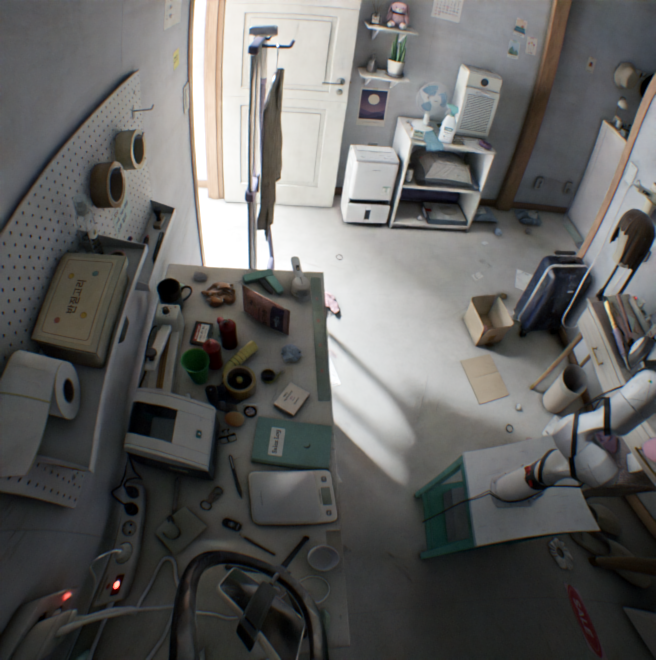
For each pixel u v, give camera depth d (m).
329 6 2.181
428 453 1.725
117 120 0.894
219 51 2.368
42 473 0.483
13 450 0.338
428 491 1.429
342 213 3.053
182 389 1.118
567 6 2.177
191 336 1.257
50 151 0.605
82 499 0.616
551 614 1.151
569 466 0.816
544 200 3.445
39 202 0.558
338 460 1.677
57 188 0.626
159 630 0.612
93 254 0.663
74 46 0.601
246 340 1.293
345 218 2.946
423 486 1.457
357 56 2.593
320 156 2.873
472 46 2.537
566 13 2.217
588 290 2.106
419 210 3.157
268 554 0.746
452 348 2.243
